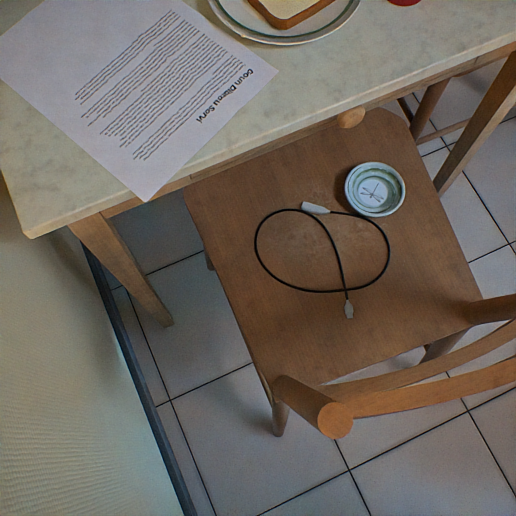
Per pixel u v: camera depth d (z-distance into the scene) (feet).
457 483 3.848
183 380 4.086
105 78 2.025
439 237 2.820
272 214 2.855
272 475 3.876
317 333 2.674
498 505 3.801
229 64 2.041
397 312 2.702
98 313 3.672
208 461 3.909
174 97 1.999
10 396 1.689
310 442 3.941
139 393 3.817
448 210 4.485
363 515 3.791
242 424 3.984
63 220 1.884
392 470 3.878
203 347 4.160
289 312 2.707
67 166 1.920
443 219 2.851
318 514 3.796
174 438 3.959
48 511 1.604
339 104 1.993
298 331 2.678
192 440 3.954
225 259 2.796
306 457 3.910
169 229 4.458
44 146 1.945
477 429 3.958
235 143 1.941
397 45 2.062
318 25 2.042
